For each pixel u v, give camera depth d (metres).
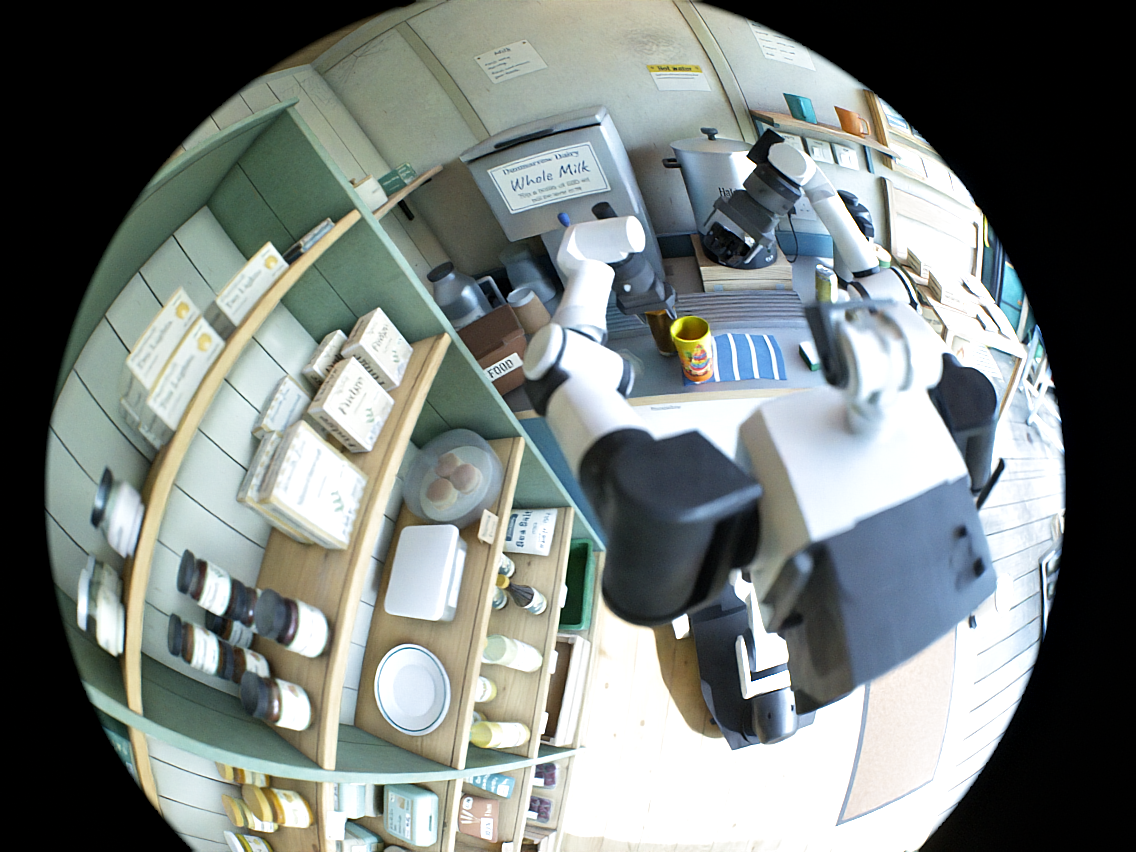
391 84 0.517
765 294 0.868
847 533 0.242
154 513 0.220
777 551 0.289
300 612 0.418
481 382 0.834
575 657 1.252
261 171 0.317
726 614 1.238
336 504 0.520
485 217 1.067
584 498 1.362
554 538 1.241
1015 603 0.582
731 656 1.169
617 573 0.350
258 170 0.311
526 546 1.213
